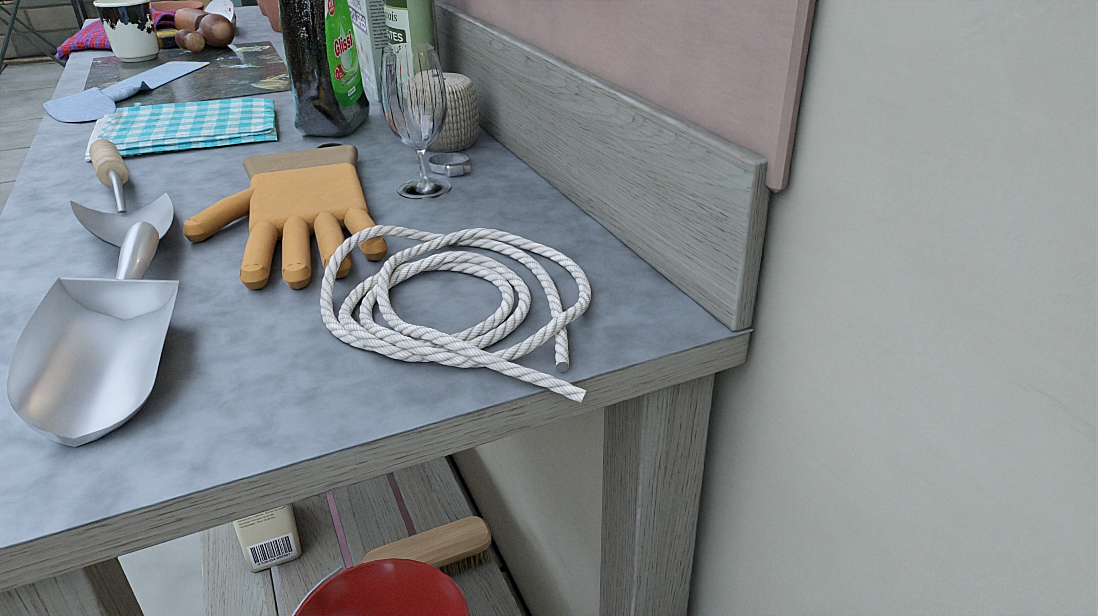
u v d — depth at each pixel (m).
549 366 0.471
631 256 0.598
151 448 0.410
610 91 0.577
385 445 0.421
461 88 0.787
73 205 0.644
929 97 0.346
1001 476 0.358
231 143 0.839
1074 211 0.298
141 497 0.379
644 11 0.526
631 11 0.542
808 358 0.468
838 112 0.399
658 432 0.546
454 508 1.177
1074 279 0.304
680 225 0.528
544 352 0.484
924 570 0.418
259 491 0.400
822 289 0.442
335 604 0.866
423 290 0.556
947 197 0.350
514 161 0.788
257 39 1.340
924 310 0.377
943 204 0.353
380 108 0.961
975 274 0.346
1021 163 0.313
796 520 0.519
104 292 0.502
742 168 0.449
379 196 0.711
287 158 0.749
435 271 0.581
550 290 0.537
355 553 1.103
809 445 0.487
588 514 0.915
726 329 0.505
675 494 0.589
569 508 0.978
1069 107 0.291
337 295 0.551
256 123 0.867
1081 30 0.280
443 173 0.761
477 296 0.547
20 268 0.595
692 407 0.549
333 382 0.460
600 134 0.608
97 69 1.156
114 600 0.442
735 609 0.629
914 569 0.425
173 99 1.004
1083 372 0.309
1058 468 0.330
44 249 0.623
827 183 0.419
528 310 0.523
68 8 5.088
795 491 0.513
